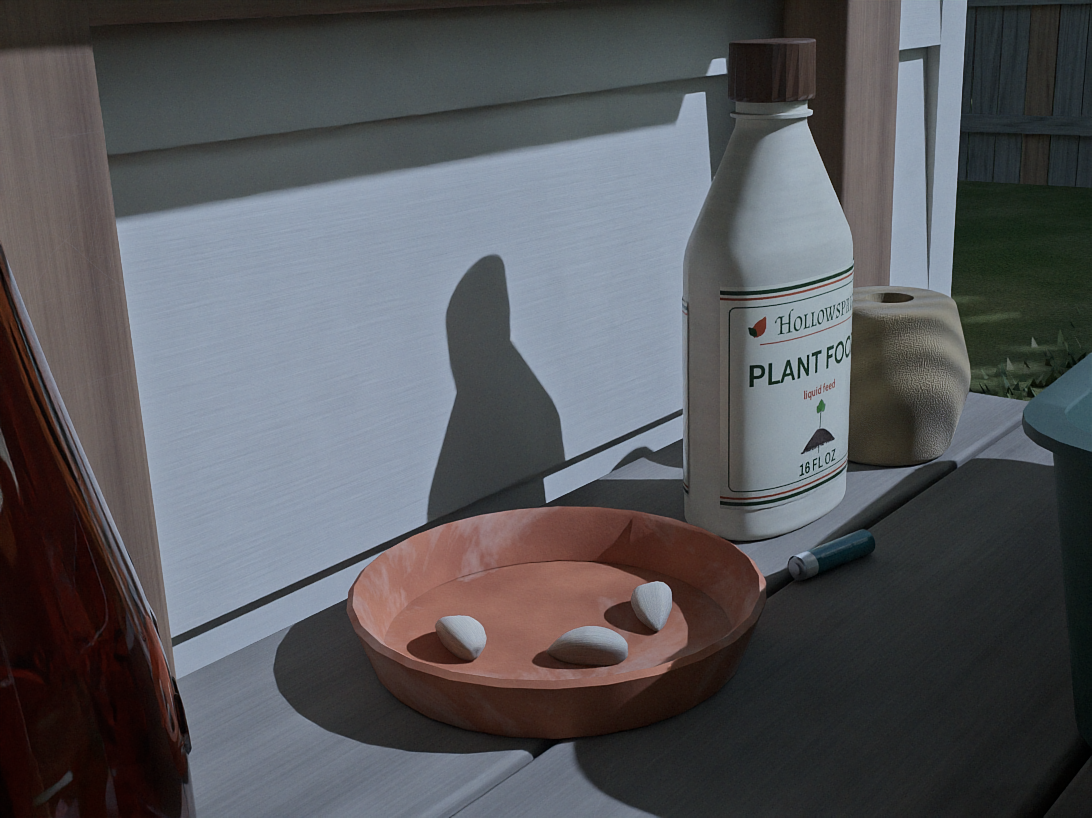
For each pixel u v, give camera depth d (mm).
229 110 485
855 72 729
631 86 681
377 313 564
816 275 571
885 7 743
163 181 479
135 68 454
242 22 485
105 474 407
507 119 613
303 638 520
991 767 418
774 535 593
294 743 447
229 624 535
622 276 693
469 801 420
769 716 452
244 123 490
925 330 651
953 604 527
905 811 398
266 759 438
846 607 528
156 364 485
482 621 517
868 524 614
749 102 559
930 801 402
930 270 974
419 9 551
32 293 380
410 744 444
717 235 559
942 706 454
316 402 544
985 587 540
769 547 586
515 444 642
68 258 386
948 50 937
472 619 495
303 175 527
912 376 652
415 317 582
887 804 402
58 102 376
